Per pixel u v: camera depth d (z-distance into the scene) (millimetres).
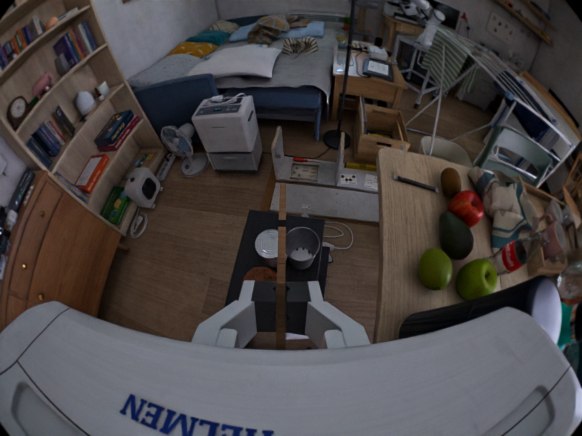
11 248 320
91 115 762
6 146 330
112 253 973
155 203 1326
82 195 846
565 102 684
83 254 757
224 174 1397
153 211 1297
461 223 308
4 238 326
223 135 1066
